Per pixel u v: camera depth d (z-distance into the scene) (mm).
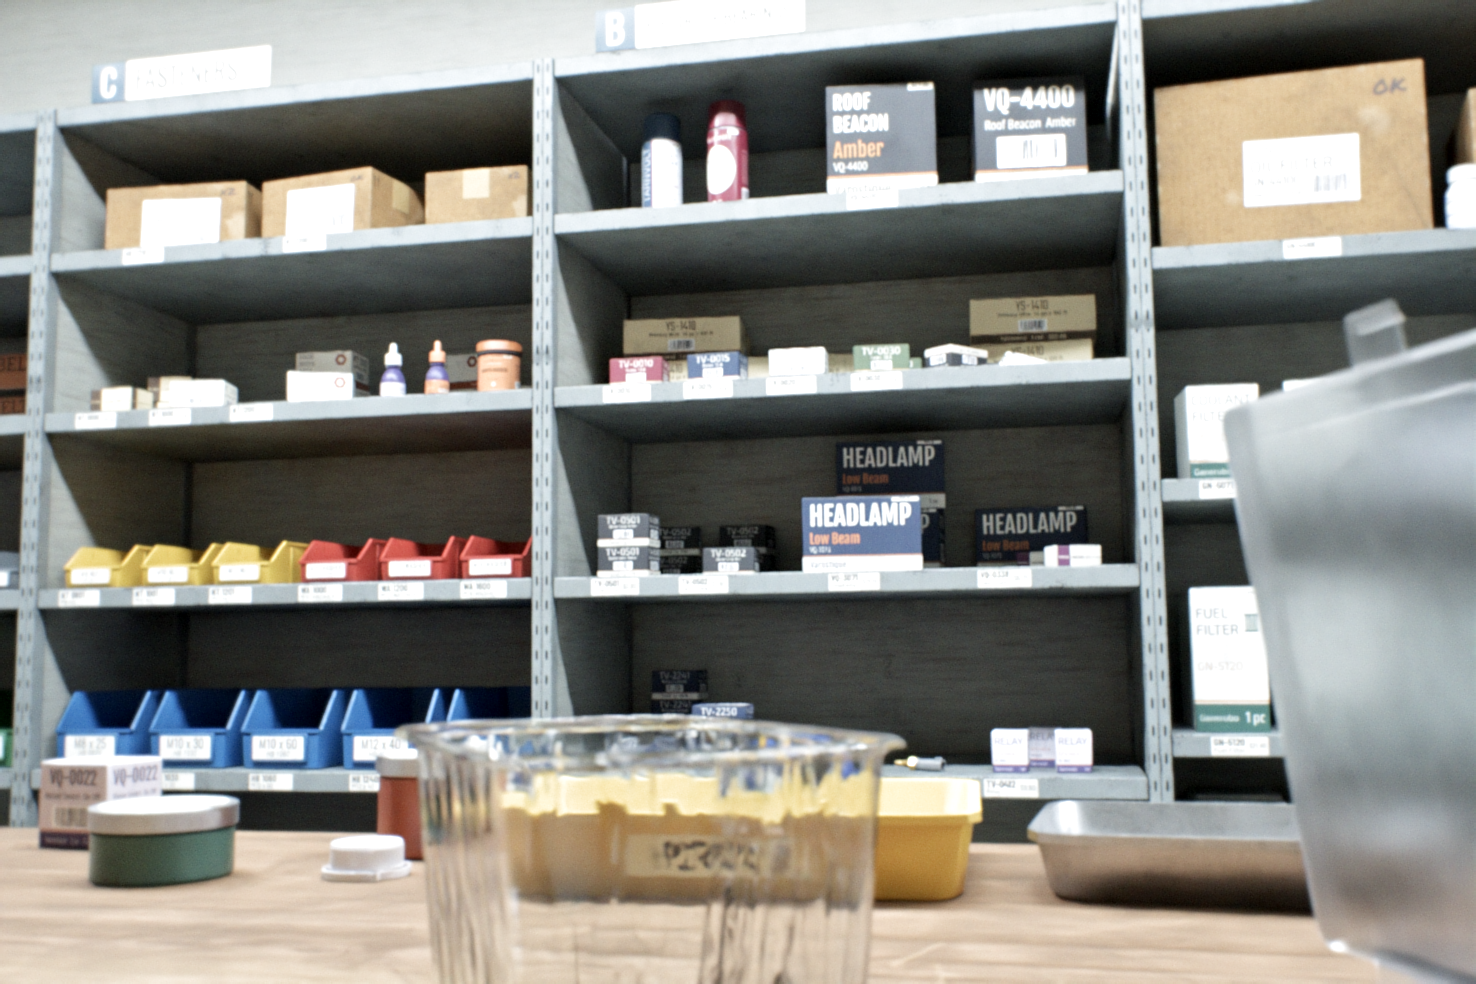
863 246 2356
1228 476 2057
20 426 2433
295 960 606
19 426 2433
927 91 2229
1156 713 1997
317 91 2376
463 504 2722
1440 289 2203
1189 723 2213
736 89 2351
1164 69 2291
